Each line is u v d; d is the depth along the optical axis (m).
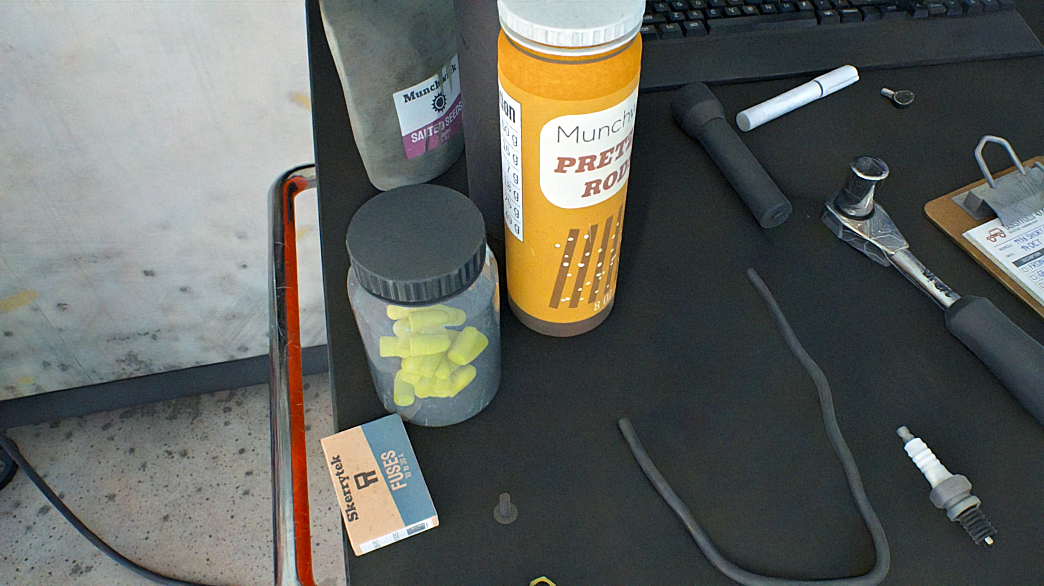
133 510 1.616
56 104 1.202
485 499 0.476
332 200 0.646
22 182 1.291
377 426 0.493
